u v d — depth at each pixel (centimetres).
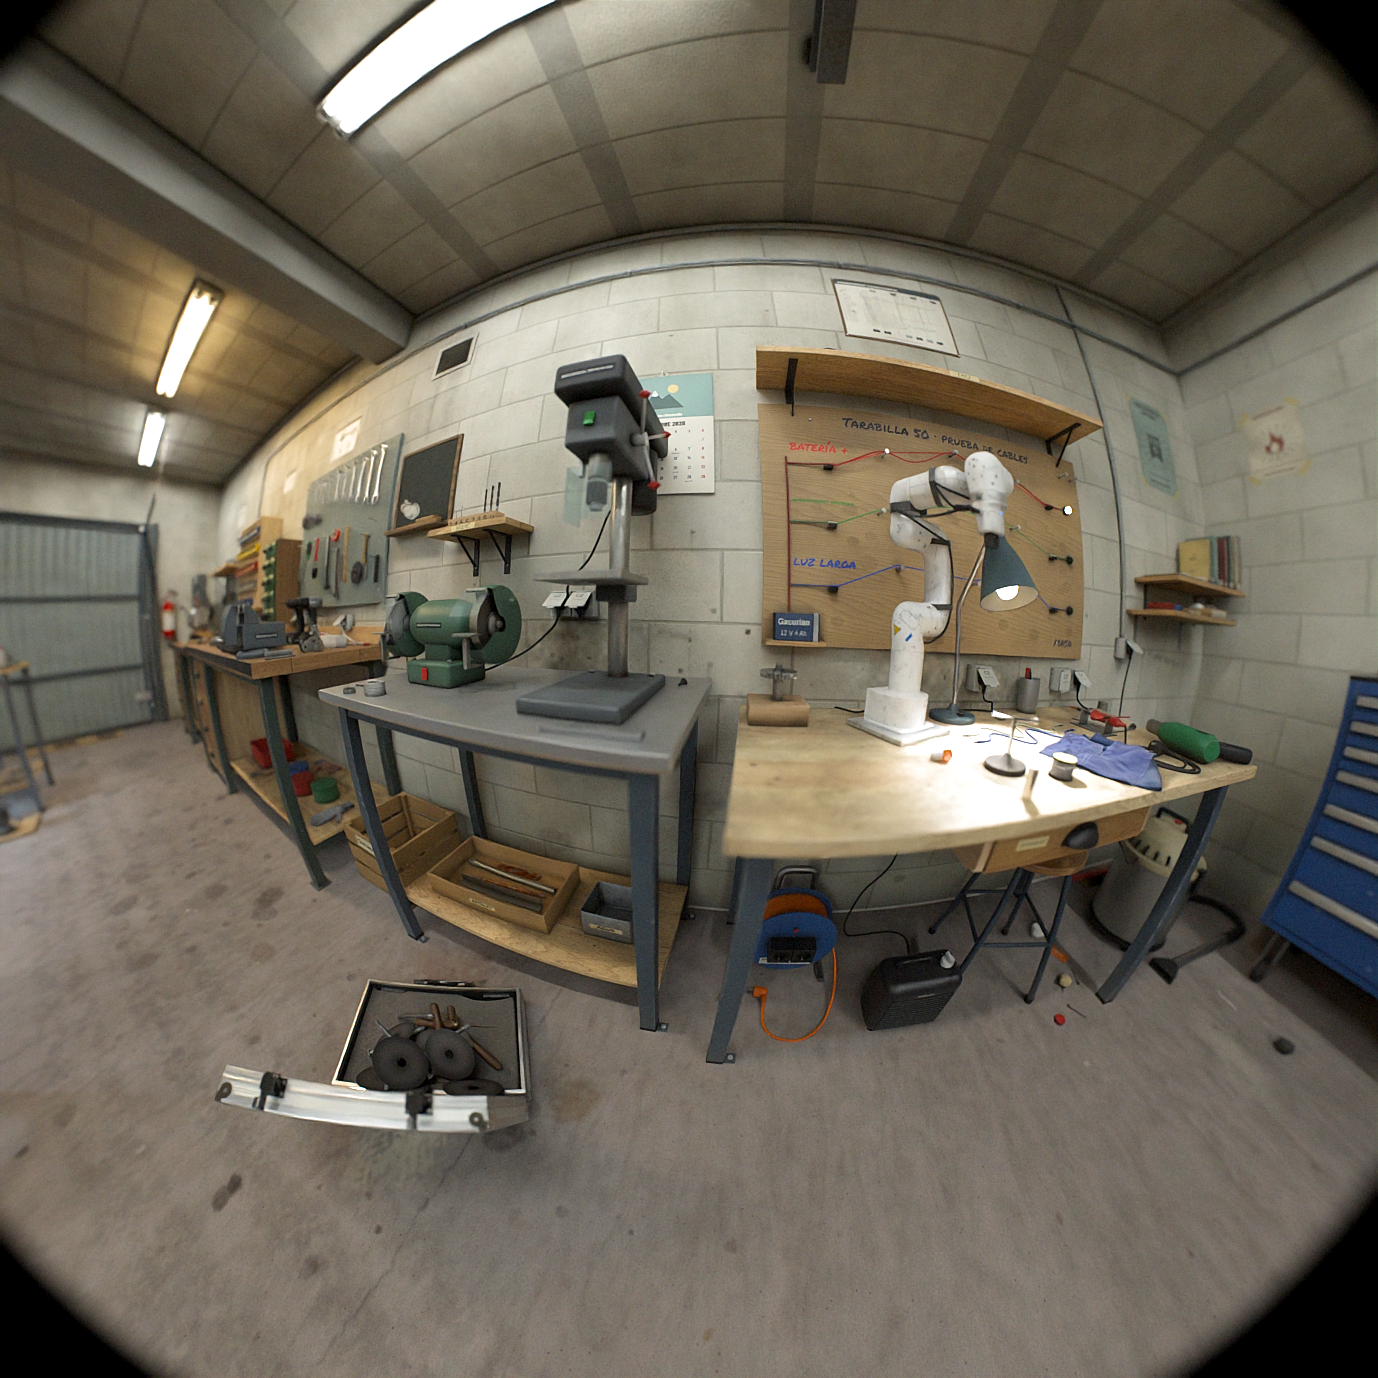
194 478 156.6
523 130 36.6
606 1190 20.2
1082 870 76.4
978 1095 25.1
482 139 36.1
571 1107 37.0
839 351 68.0
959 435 77.8
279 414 143.3
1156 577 54.9
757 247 82.5
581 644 110.4
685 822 102.2
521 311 103.5
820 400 88.5
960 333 72.1
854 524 89.2
